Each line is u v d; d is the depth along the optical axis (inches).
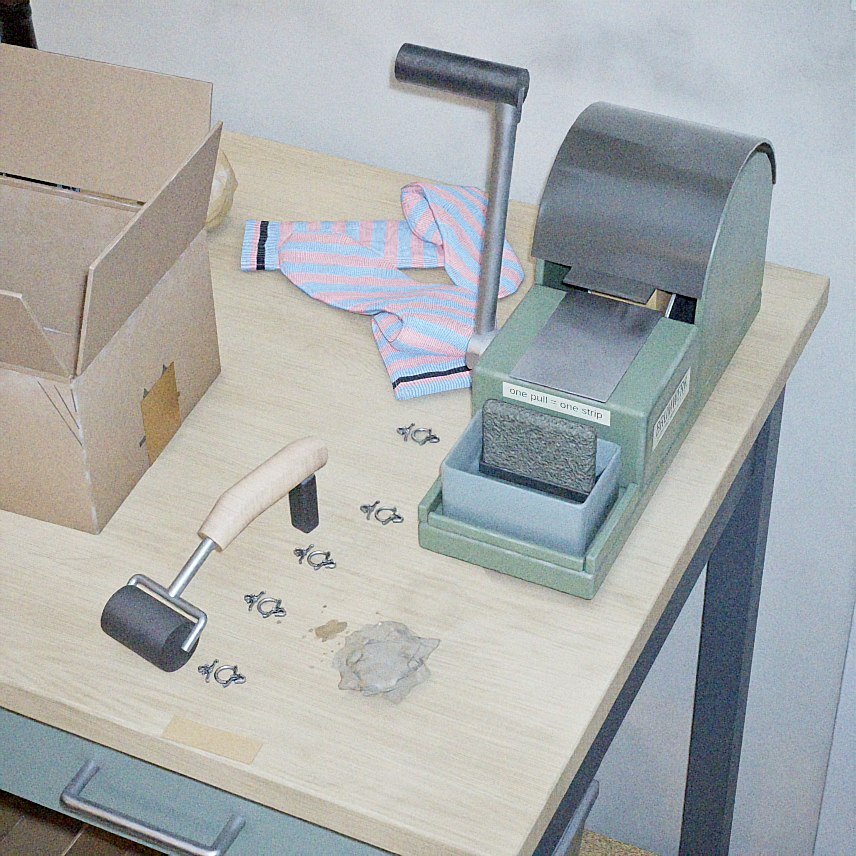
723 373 57.95
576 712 48.14
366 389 57.68
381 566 52.10
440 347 57.74
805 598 71.09
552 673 49.12
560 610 50.76
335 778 46.71
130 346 52.41
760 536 66.60
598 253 54.30
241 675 49.13
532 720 47.97
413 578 51.74
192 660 49.67
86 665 49.60
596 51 61.34
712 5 58.66
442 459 55.29
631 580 51.54
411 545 52.68
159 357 54.22
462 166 66.26
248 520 50.21
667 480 54.46
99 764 52.03
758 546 66.75
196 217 53.76
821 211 61.24
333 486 54.51
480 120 64.82
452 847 45.26
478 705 48.36
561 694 48.59
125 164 55.29
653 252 53.65
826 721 74.32
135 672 49.39
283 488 50.85
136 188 55.43
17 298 46.59
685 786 79.99
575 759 47.65
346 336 59.61
